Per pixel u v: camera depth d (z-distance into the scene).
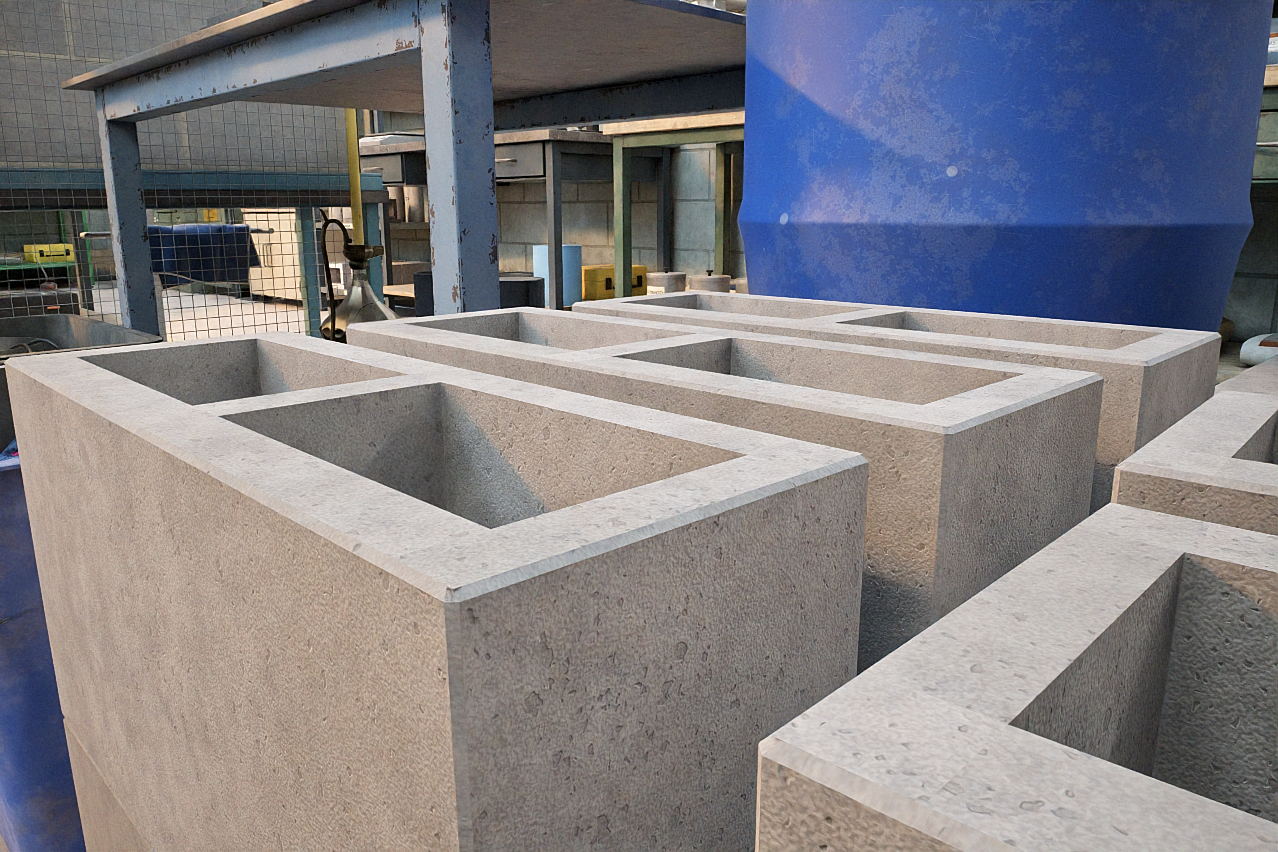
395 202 4.869
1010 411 0.324
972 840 0.103
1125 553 0.187
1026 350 0.455
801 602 0.250
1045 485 0.359
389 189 5.044
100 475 0.338
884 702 0.131
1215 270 0.789
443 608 0.170
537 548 0.191
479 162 0.911
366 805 0.211
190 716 0.304
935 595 0.306
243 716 0.264
